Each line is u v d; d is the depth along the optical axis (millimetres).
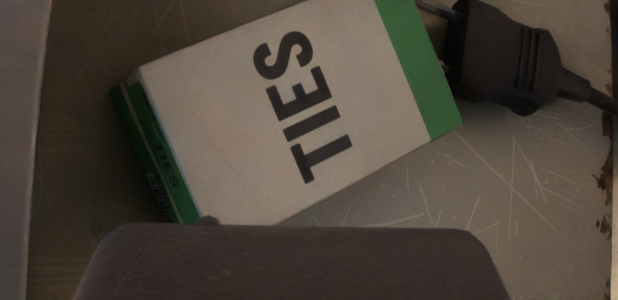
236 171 199
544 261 288
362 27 220
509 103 271
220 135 198
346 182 213
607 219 305
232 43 202
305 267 57
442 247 60
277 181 204
